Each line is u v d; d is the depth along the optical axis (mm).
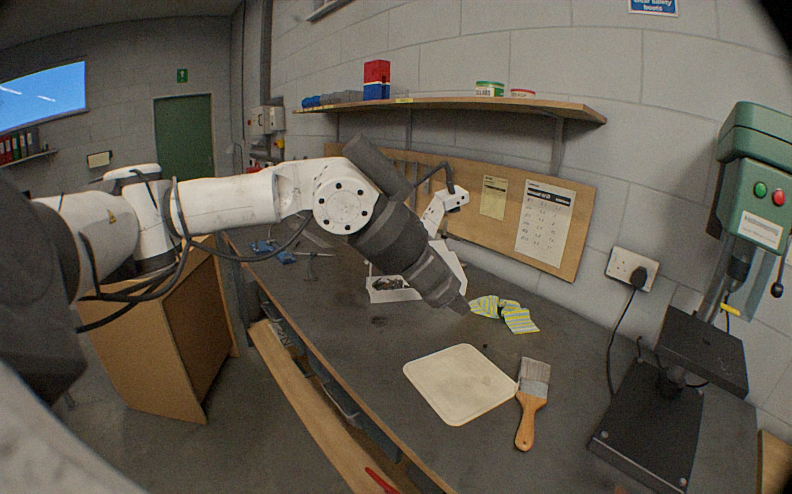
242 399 1639
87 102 2662
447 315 919
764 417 381
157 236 313
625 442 432
